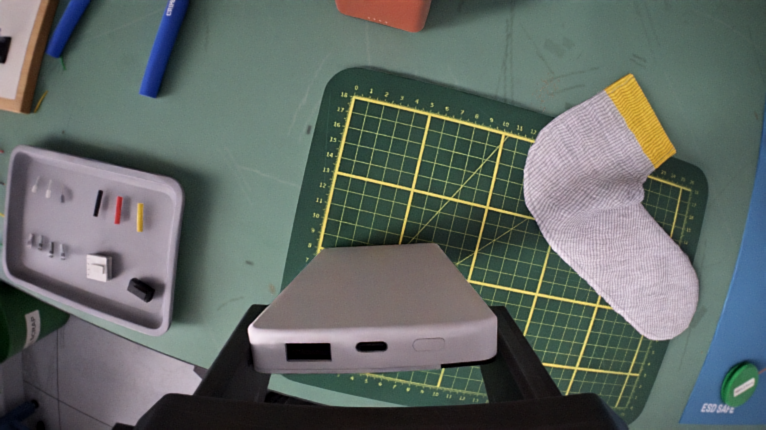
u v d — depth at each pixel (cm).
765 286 25.5
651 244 24.7
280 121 24.7
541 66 24.7
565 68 24.7
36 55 23.4
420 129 24.5
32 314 84.0
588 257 24.7
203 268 25.2
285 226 25.1
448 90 24.4
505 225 24.8
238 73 24.5
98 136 24.6
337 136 24.5
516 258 25.0
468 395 25.5
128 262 24.9
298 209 24.7
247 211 25.0
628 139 24.3
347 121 24.4
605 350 25.4
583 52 24.6
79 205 24.6
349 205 24.7
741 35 24.5
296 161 24.9
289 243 24.8
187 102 24.6
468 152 24.6
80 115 24.5
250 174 24.9
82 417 104.4
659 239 24.7
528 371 9.5
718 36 24.6
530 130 24.5
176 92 24.5
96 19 24.1
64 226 24.7
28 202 24.5
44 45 23.9
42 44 23.7
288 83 24.6
